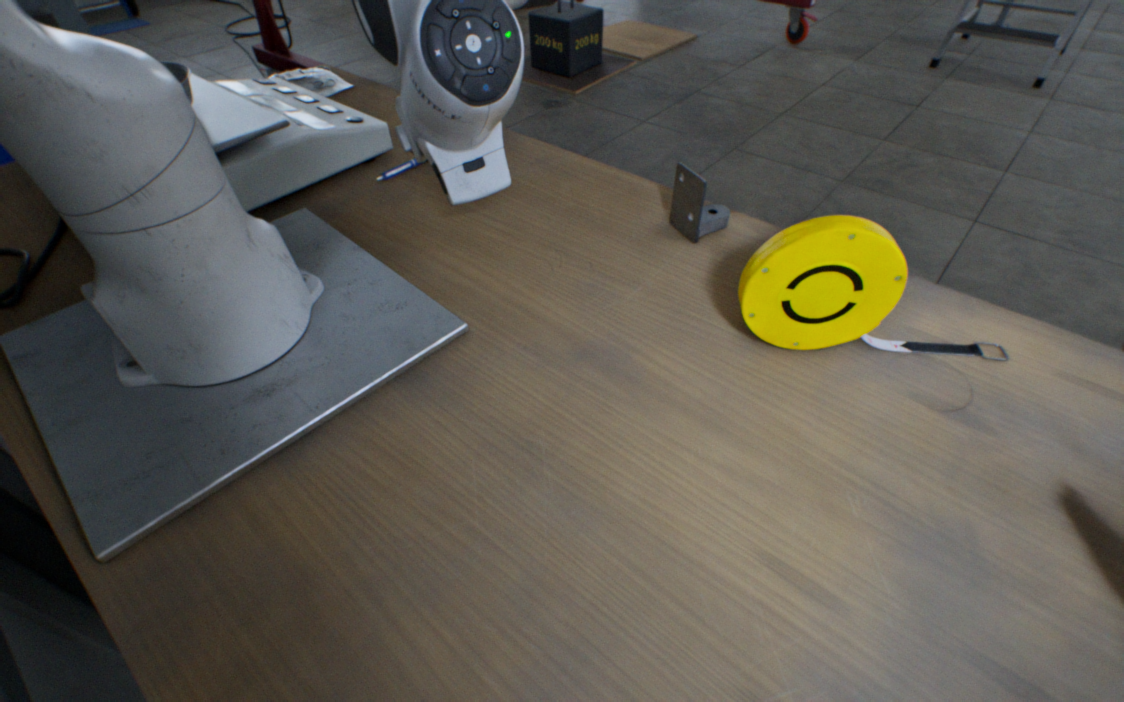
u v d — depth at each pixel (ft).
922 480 1.315
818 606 1.119
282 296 1.616
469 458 1.389
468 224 2.152
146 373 1.527
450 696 1.022
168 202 1.259
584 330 1.711
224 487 1.347
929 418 1.443
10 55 0.972
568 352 1.645
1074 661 1.038
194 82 2.468
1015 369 1.556
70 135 1.095
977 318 1.708
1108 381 1.517
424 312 1.742
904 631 1.082
